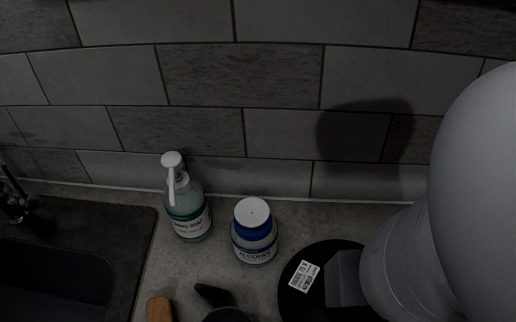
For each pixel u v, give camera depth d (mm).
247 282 537
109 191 661
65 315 733
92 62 458
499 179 59
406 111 471
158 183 642
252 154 562
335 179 588
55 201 643
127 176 637
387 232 194
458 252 73
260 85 465
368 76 438
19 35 429
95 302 745
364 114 483
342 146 531
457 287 78
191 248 579
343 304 234
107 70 466
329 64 432
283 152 552
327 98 470
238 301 517
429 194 86
